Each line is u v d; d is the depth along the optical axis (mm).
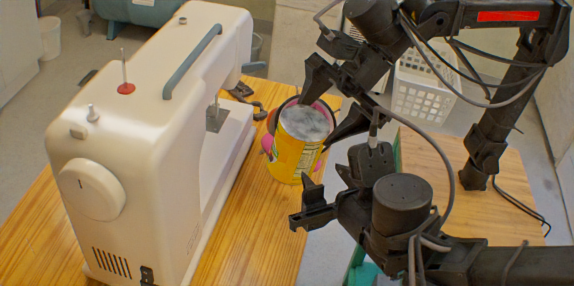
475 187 917
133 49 2435
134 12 2290
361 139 2094
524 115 2462
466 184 925
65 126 425
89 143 417
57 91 2082
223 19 634
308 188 556
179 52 551
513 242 832
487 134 825
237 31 640
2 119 1878
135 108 459
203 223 665
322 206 565
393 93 2278
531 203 921
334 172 1912
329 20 1998
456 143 1042
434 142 447
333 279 1523
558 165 2100
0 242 621
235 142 763
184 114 467
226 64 621
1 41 1737
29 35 1937
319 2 1951
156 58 534
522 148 2219
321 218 557
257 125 918
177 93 486
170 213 484
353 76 642
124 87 478
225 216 738
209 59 552
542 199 1947
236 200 767
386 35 617
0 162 1681
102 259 545
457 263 428
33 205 689
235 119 803
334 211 559
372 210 476
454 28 616
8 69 1845
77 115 439
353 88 668
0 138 1785
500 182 960
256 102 956
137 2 2244
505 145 836
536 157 2180
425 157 989
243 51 697
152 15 2283
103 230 497
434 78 2570
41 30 2286
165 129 442
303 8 1986
